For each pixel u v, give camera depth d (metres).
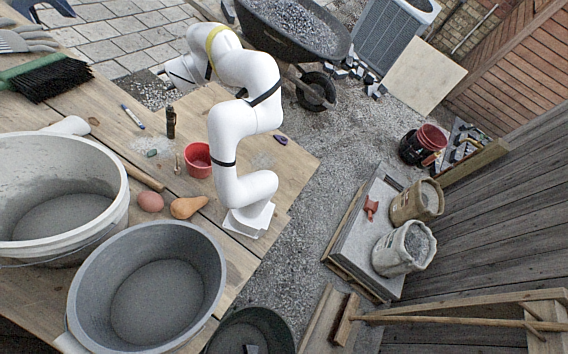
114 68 1.982
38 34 0.938
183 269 0.762
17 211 0.677
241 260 0.841
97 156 0.634
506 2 4.176
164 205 0.835
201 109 2.098
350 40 2.181
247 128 0.552
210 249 0.622
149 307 0.694
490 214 1.618
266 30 1.908
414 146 2.664
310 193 2.112
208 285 0.702
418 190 1.758
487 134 3.835
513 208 1.509
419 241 1.600
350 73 3.244
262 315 1.352
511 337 1.087
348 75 3.273
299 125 2.472
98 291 0.574
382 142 2.868
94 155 0.635
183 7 2.630
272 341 1.415
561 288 0.917
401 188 2.557
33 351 0.867
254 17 1.864
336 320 1.628
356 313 1.745
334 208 2.141
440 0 4.462
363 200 1.983
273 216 0.965
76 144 0.613
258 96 0.556
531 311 0.900
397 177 2.617
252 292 1.573
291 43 1.914
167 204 0.840
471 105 3.698
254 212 0.799
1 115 0.802
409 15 3.049
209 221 0.864
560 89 3.236
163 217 0.817
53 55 0.889
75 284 0.481
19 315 0.620
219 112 0.519
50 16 1.995
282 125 2.381
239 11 1.921
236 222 0.836
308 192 2.119
